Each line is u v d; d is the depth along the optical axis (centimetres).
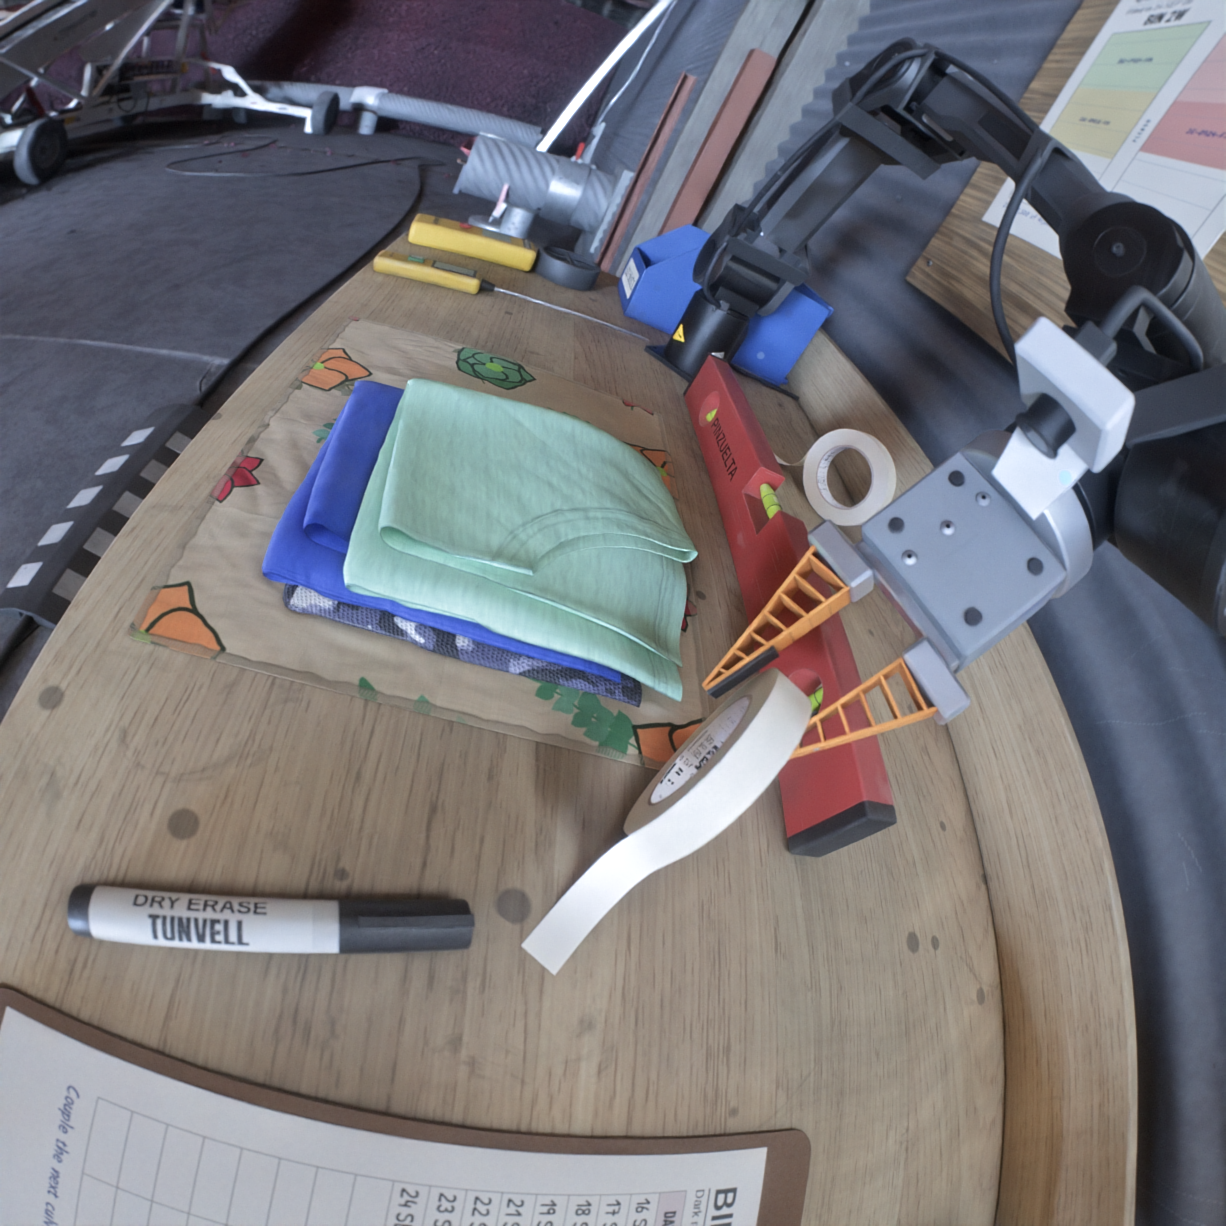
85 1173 10.3
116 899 14.5
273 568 22.9
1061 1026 18.3
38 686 18.4
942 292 43.3
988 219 33.7
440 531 25.1
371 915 16.5
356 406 29.2
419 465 27.1
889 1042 20.4
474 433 30.2
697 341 49.5
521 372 41.7
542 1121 15.9
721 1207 14.7
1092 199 8.3
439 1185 13.6
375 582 23.5
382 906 17.2
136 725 19.1
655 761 25.1
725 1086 17.9
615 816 23.1
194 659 21.2
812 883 24.1
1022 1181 14.8
